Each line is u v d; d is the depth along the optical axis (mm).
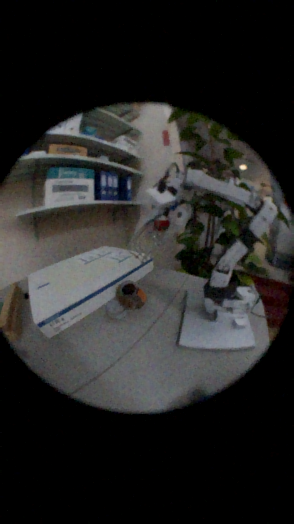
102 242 1202
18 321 141
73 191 545
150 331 198
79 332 184
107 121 484
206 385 70
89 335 181
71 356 126
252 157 1012
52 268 351
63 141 353
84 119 367
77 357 128
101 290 263
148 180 1005
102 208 1094
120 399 66
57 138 293
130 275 347
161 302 280
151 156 864
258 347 85
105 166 681
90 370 109
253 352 82
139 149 893
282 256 1030
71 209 746
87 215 980
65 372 90
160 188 146
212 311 204
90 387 78
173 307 259
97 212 1060
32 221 574
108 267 355
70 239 899
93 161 546
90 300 239
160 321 222
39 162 309
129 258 426
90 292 238
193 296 269
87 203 629
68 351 134
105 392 75
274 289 905
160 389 83
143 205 1153
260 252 2102
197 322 190
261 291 997
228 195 114
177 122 911
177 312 241
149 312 250
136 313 248
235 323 148
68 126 270
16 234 481
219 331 154
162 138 696
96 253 492
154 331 198
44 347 122
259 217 87
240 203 128
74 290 241
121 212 1318
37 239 639
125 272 326
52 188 431
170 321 219
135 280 374
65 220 816
